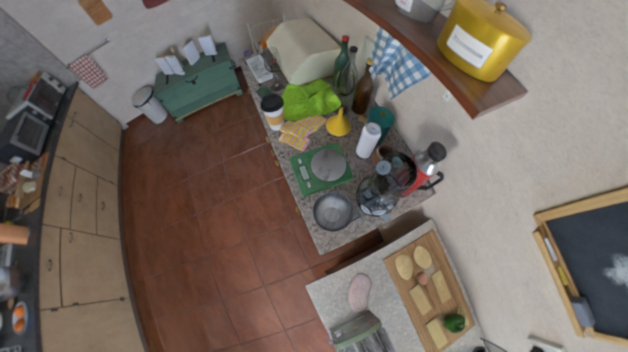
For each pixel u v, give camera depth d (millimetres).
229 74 1794
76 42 978
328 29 932
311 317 1332
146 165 1810
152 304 1313
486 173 458
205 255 1496
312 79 981
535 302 354
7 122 749
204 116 2010
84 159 1233
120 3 971
